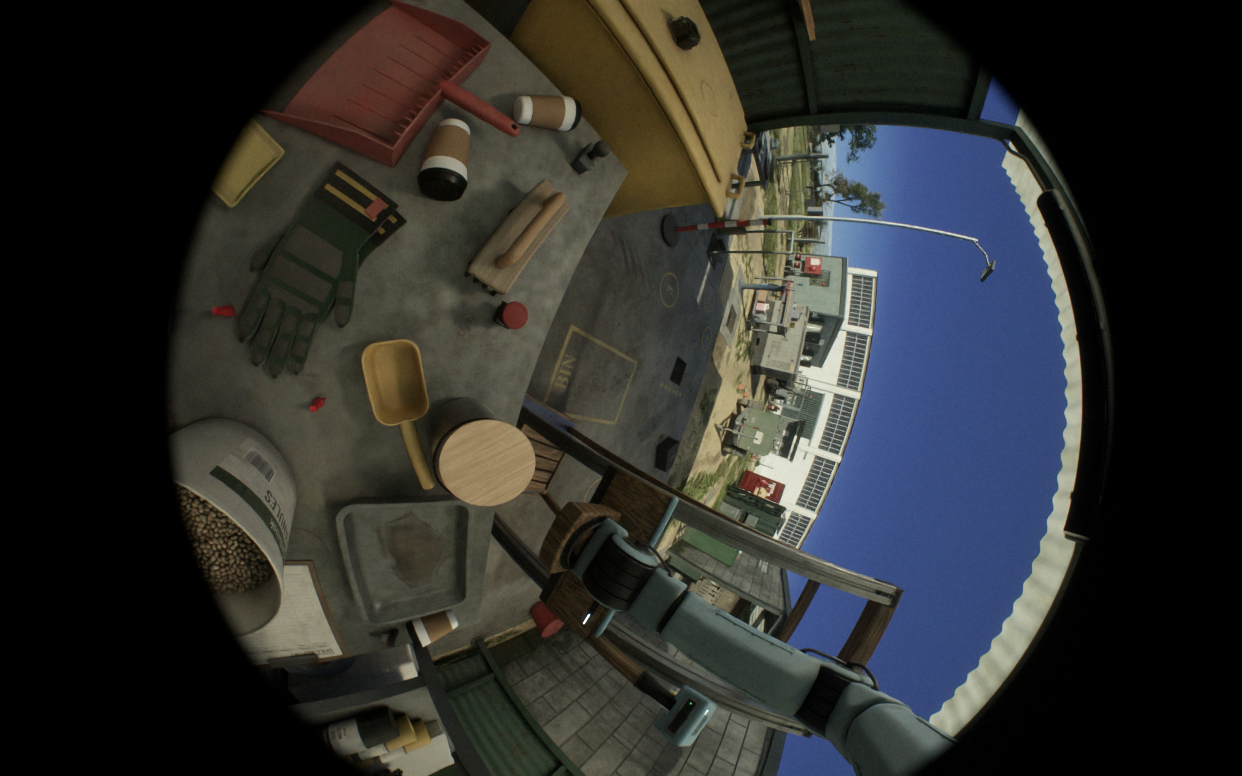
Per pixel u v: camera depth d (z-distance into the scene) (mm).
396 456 246
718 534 477
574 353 1486
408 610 229
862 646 243
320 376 149
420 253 215
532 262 350
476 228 261
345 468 184
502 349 356
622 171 419
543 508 1578
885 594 276
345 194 106
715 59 290
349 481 188
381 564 217
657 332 2154
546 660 1421
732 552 4462
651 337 2101
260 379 84
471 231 257
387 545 229
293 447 123
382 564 218
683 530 5104
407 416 233
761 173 1528
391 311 209
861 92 367
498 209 274
